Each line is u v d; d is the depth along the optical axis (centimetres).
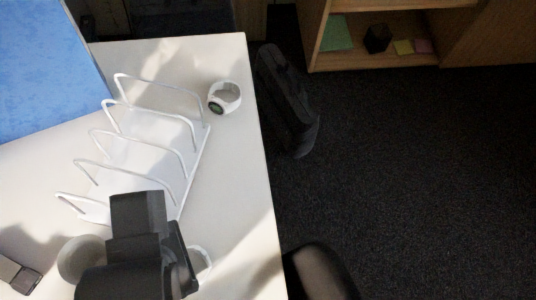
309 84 178.2
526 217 160.7
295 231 151.2
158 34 151.5
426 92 181.3
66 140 79.9
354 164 164.2
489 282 149.1
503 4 144.6
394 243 152.2
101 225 73.8
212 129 83.4
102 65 87.5
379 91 179.5
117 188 75.0
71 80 72.2
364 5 143.1
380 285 145.6
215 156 81.0
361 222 154.6
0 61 61.9
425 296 145.3
